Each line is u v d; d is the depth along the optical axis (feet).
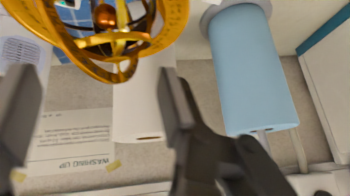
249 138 0.249
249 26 1.064
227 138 0.261
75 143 1.491
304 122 1.735
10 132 0.198
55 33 0.354
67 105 1.594
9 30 0.918
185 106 0.264
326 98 1.463
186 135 0.238
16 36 0.927
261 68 0.974
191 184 0.178
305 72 1.653
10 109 0.201
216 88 1.774
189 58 1.748
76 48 0.394
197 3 1.140
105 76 0.469
